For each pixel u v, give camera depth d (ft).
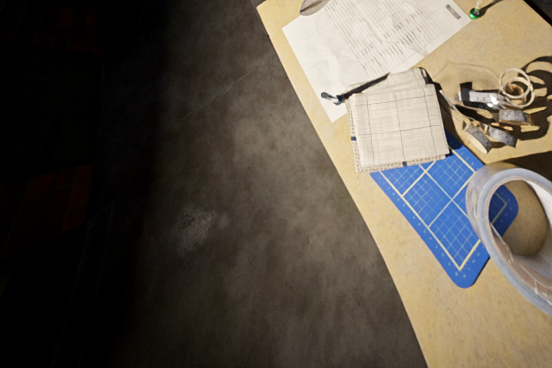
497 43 1.314
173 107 4.942
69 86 5.124
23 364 3.661
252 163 4.092
